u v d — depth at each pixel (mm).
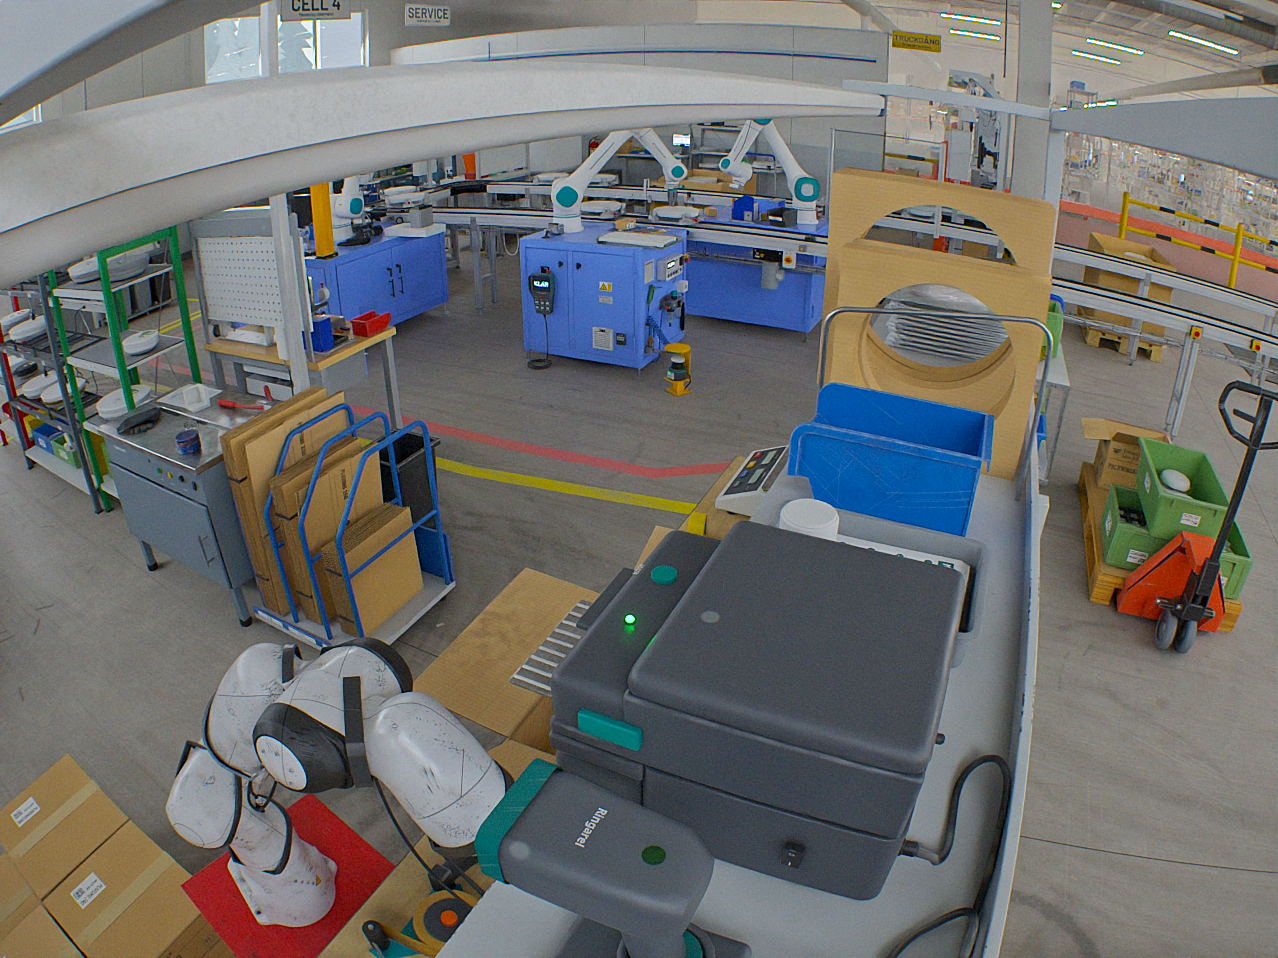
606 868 342
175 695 2470
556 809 372
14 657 2500
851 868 465
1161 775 2102
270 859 944
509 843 353
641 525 3607
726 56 10435
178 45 8568
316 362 2988
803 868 485
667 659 479
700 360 5535
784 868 494
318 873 1054
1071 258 5735
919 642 488
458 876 1005
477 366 5440
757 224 5690
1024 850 1941
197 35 8804
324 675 745
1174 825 1900
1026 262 1100
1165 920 1592
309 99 279
